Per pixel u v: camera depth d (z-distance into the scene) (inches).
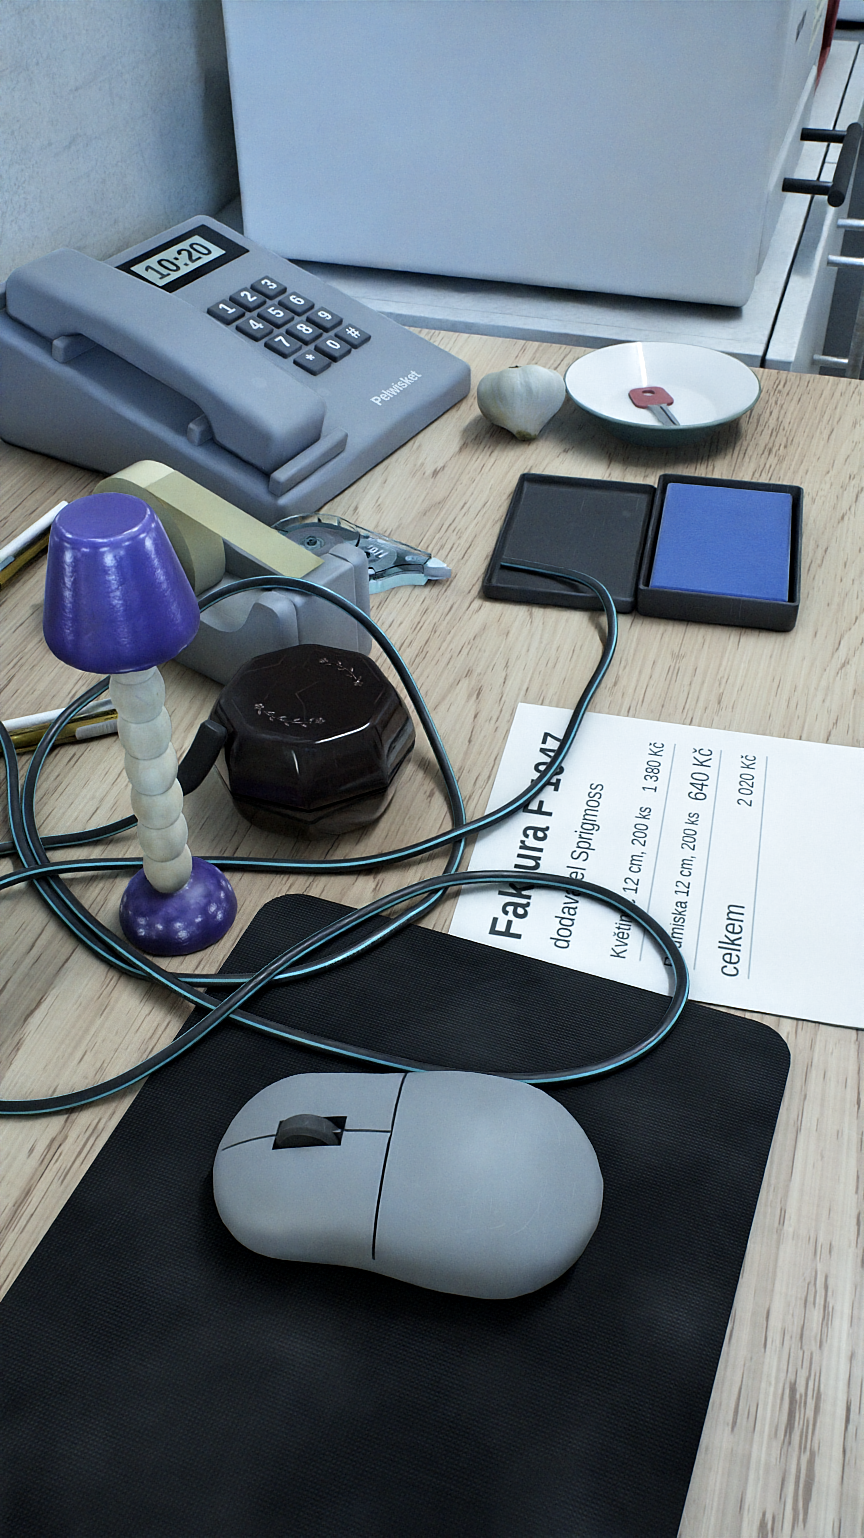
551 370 30.15
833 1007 18.38
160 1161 16.56
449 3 33.34
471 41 33.73
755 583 25.14
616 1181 16.28
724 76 32.55
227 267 32.01
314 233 38.05
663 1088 17.26
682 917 19.65
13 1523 13.52
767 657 24.36
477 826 20.69
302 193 37.44
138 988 18.82
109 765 22.36
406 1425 14.18
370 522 27.98
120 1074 17.40
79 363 28.46
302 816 20.12
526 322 36.29
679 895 19.97
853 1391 14.56
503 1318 15.03
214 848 20.87
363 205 37.14
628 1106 17.07
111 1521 13.52
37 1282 15.41
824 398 31.91
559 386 30.02
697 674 24.01
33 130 33.17
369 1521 13.49
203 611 22.93
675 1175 16.33
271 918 19.52
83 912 19.62
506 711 23.30
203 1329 14.98
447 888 20.01
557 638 24.87
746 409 29.42
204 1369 14.65
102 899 20.10
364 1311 15.11
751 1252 15.77
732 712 23.21
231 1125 16.14
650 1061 17.57
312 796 19.87
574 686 23.80
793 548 26.69
